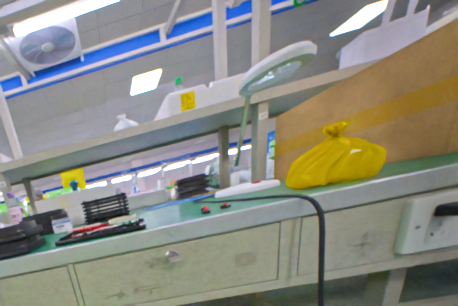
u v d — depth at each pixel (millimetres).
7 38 1053
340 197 259
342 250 284
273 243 286
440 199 250
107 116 4761
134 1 2175
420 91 391
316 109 582
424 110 391
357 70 664
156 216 472
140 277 313
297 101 851
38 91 3285
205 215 311
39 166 924
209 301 1263
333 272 295
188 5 2371
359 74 474
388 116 441
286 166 716
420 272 1077
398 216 266
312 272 297
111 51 1437
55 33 1149
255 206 286
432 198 250
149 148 1039
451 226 259
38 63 1343
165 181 7564
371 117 468
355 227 274
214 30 868
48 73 1496
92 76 3226
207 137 9239
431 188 251
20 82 1522
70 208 890
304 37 3496
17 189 11041
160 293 320
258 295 951
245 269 300
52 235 640
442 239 265
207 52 3294
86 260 308
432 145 390
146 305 328
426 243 267
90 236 334
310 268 295
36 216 716
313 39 3615
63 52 1299
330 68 4975
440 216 252
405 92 410
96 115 4582
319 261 256
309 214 271
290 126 671
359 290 1049
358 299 987
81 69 1456
